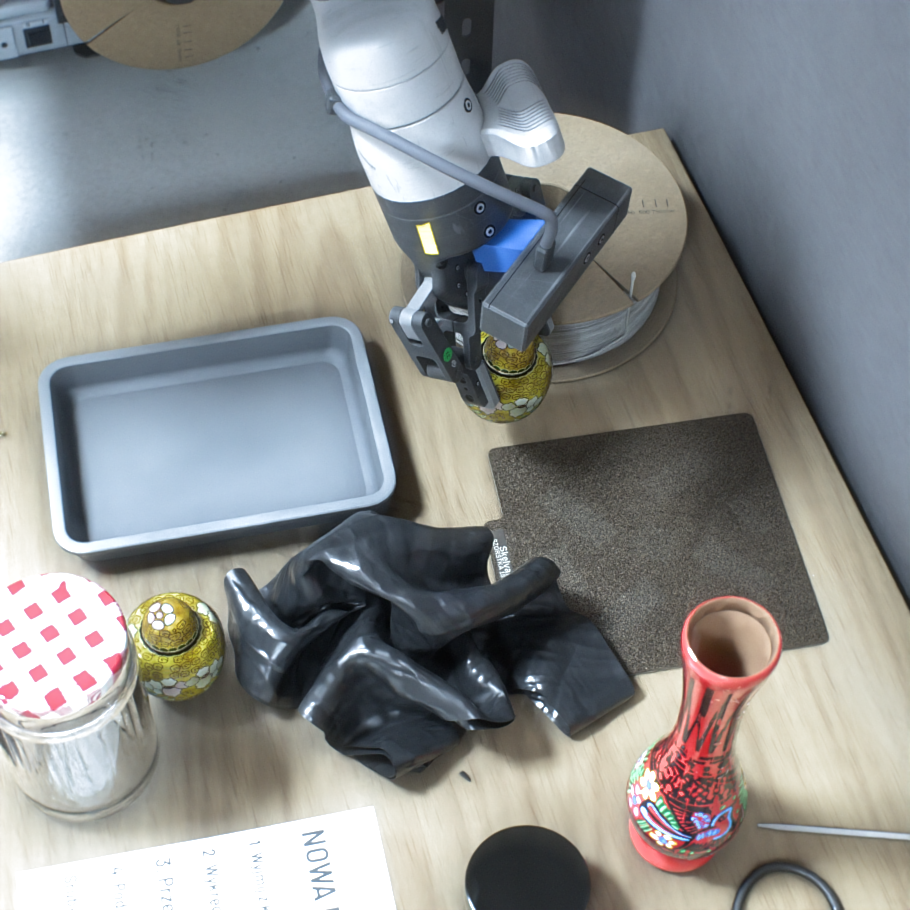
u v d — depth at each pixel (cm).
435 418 123.3
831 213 115.3
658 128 144.2
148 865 104.1
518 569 108.2
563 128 130.5
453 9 132.8
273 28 168.7
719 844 100.0
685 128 138.1
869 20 103.7
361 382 121.3
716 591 115.4
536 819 106.3
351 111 99.4
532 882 99.8
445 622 105.0
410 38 96.1
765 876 104.3
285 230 133.2
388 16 96.2
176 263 131.2
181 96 163.2
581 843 105.4
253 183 157.0
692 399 124.6
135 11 152.8
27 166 157.8
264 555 116.7
